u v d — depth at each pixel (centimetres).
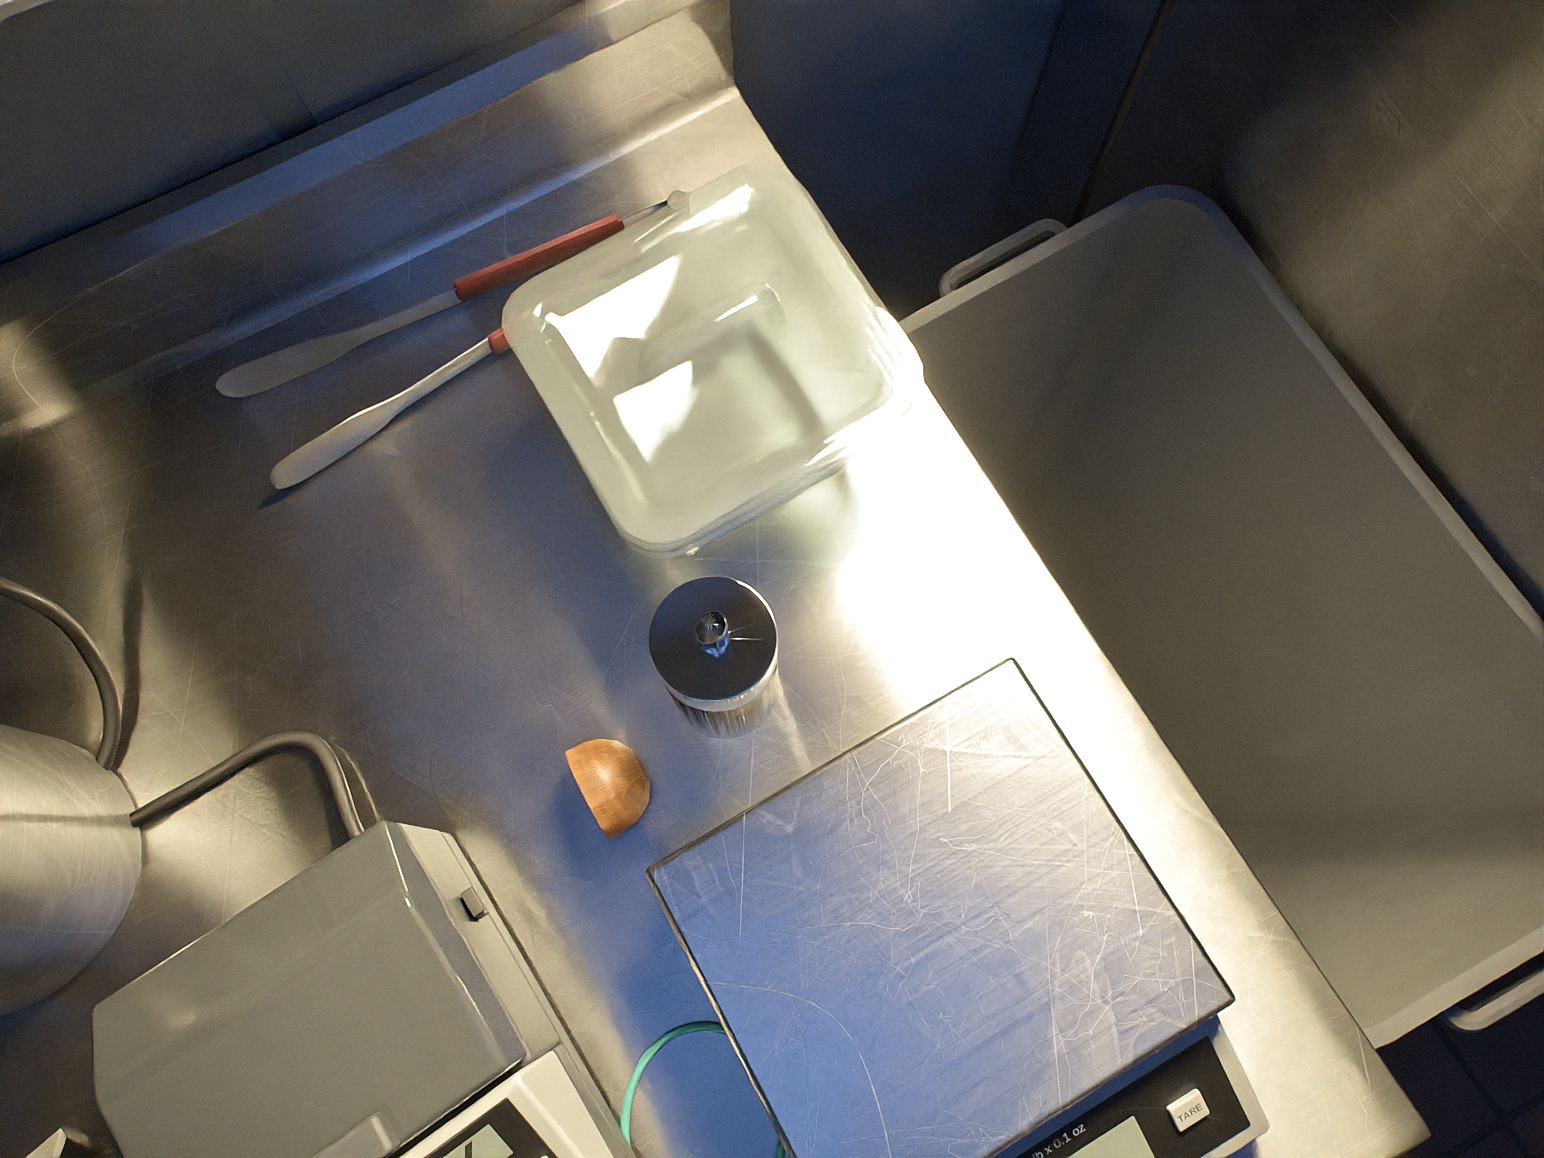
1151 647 144.2
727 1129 67.5
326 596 75.0
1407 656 101.0
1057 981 60.7
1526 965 154.6
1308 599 109.4
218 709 73.3
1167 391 112.9
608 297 79.9
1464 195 75.8
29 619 74.7
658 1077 68.1
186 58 64.4
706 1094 67.9
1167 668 143.1
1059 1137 61.7
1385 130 78.7
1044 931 61.3
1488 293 77.9
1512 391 80.2
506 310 79.7
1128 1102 62.3
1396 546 95.1
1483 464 85.7
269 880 70.9
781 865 62.1
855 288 80.0
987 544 75.6
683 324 79.4
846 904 61.6
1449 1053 152.1
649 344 79.1
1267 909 70.2
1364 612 103.1
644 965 69.6
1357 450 93.5
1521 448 82.0
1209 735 142.2
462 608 74.8
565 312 79.6
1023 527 161.5
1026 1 100.6
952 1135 59.0
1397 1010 81.5
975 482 76.6
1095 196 112.6
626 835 71.3
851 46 93.0
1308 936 105.9
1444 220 78.0
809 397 78.1
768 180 82.0
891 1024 60.2
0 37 58.9
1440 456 89.1
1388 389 90.2
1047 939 61.2
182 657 74.1
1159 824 71.4
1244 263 94.5
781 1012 60.4
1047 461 143.3
